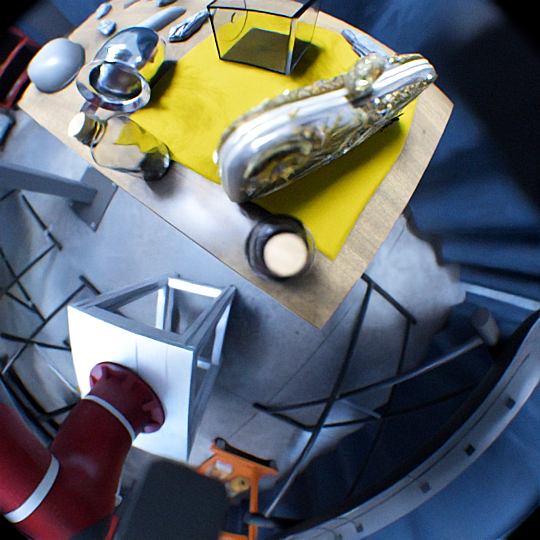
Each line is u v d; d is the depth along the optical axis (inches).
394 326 39.97
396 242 37.61
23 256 36.92
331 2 6.97
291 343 40.09
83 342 13.72
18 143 31.16
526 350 10.87
